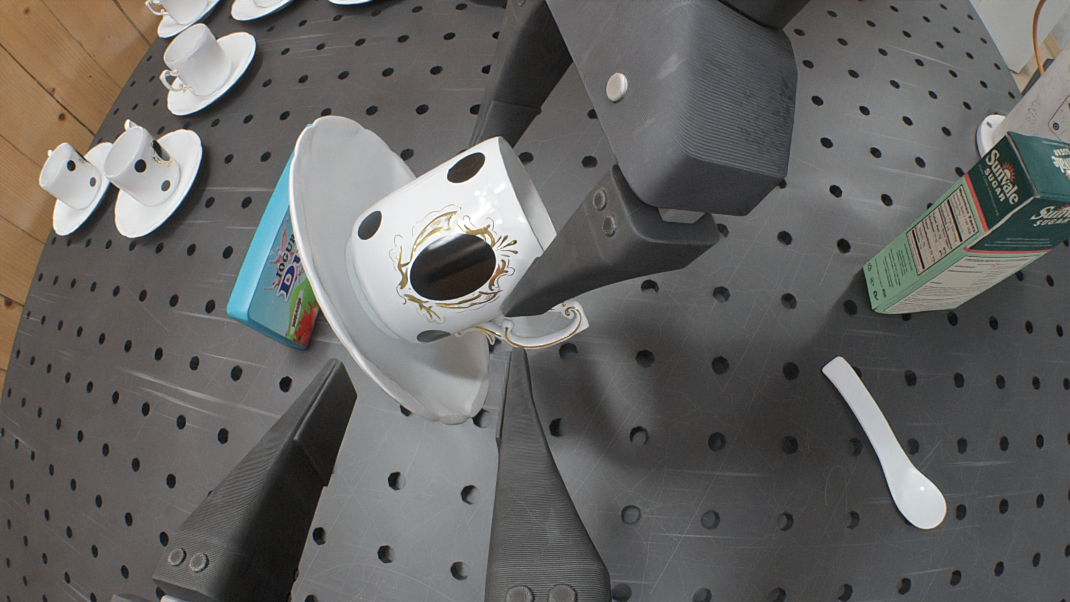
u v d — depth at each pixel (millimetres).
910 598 243
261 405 319
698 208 95
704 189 90
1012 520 249
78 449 310
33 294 377
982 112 383
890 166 361
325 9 481
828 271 331
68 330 355
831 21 430
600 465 295
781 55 87
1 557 262
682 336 321
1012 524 248
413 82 418
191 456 307
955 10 448
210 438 312
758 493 282
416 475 299
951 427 282
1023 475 260
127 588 265
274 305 288
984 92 394
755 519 276
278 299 292
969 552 247
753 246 341
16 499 289
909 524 265
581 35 99
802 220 346
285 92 432
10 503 287
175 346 340
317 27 468
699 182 87
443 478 297
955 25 436
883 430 278
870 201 349
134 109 470
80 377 335
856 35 422
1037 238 192
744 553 269
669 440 298
